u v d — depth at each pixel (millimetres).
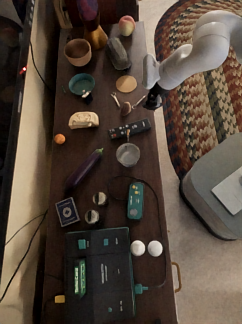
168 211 1322
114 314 636
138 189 791
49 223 793
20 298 709
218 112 1518
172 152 1441
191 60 434
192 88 1596
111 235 711
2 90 474
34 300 799
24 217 770
